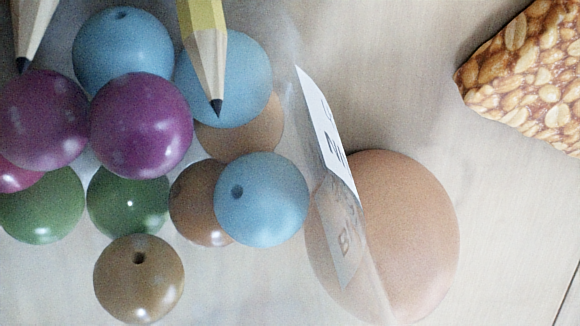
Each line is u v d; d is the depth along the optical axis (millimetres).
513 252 414
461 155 360
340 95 325
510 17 315
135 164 247
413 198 317
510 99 319
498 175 373
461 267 414
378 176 321
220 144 290
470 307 439
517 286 434
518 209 392
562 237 413
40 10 168
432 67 324
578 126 336
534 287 438
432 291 314
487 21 314
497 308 444
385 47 313
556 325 467
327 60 312
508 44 310
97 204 305
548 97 322
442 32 314
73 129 259
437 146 354
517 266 422
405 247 310
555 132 336
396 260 309
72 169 305
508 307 445
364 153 334
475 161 364
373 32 308
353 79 321
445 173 366
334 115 331
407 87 329
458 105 340
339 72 317
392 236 311
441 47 318
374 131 341
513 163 370
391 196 316
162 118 245
